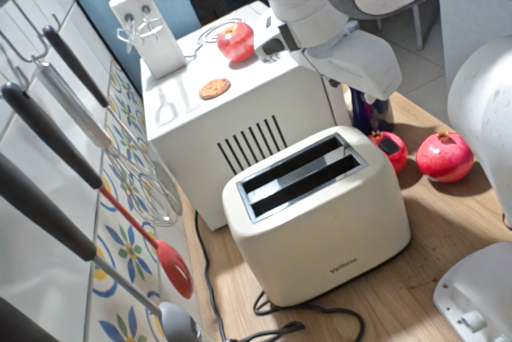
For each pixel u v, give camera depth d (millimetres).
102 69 873
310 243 548
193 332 433
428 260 612
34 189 271
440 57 2527
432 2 3138
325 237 550
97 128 458
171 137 674
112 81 899
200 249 813
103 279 430
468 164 657
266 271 566
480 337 499
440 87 2299
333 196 524
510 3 1205
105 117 724
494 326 450
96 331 371
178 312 388
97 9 988
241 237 536
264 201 575
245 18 957
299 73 678
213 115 674
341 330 581
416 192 719
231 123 693
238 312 668
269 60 707
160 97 783
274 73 676
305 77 686
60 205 423
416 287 588
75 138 547
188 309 646
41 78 409
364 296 607
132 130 856
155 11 781
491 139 299
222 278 735
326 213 528
